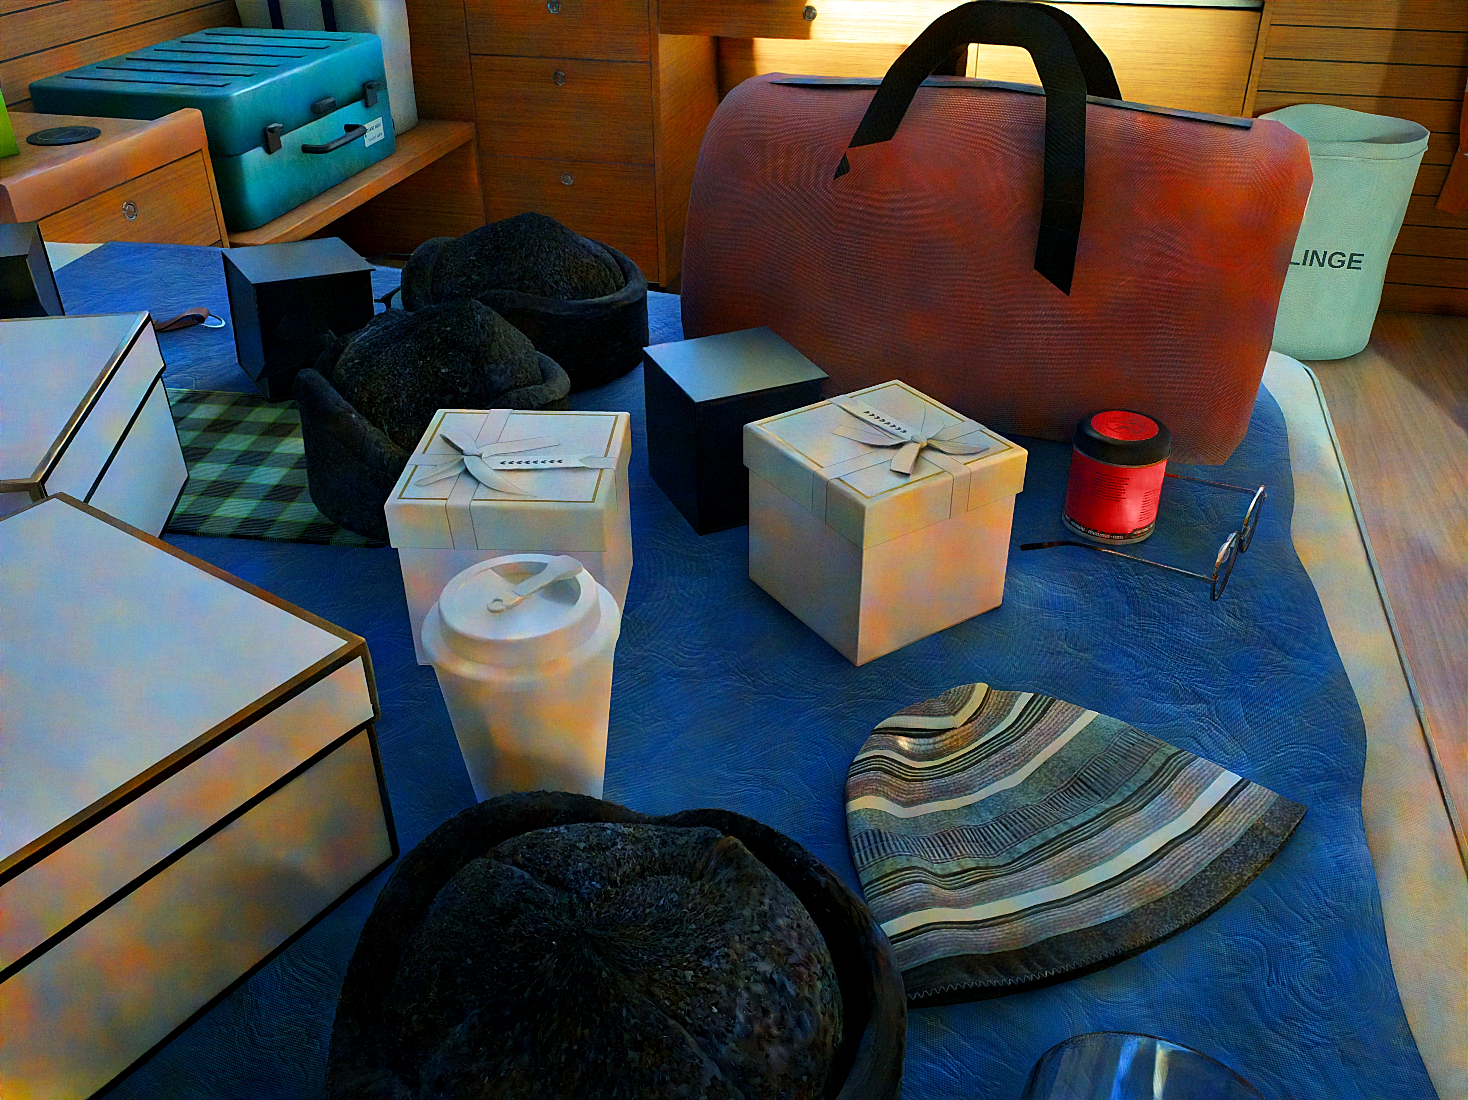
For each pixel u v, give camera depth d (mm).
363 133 2331
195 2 2549
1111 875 638
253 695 560
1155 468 901
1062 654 816
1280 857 665
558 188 2794
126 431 870
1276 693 780
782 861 550
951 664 808
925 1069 559
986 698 753
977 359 1021
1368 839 687
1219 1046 568
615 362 1160
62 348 880
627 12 2561
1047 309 987
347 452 901
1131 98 2410
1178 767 700
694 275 1115
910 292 1022
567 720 613
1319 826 684
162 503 940
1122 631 837
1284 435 1075
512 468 777
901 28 2448
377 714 614
